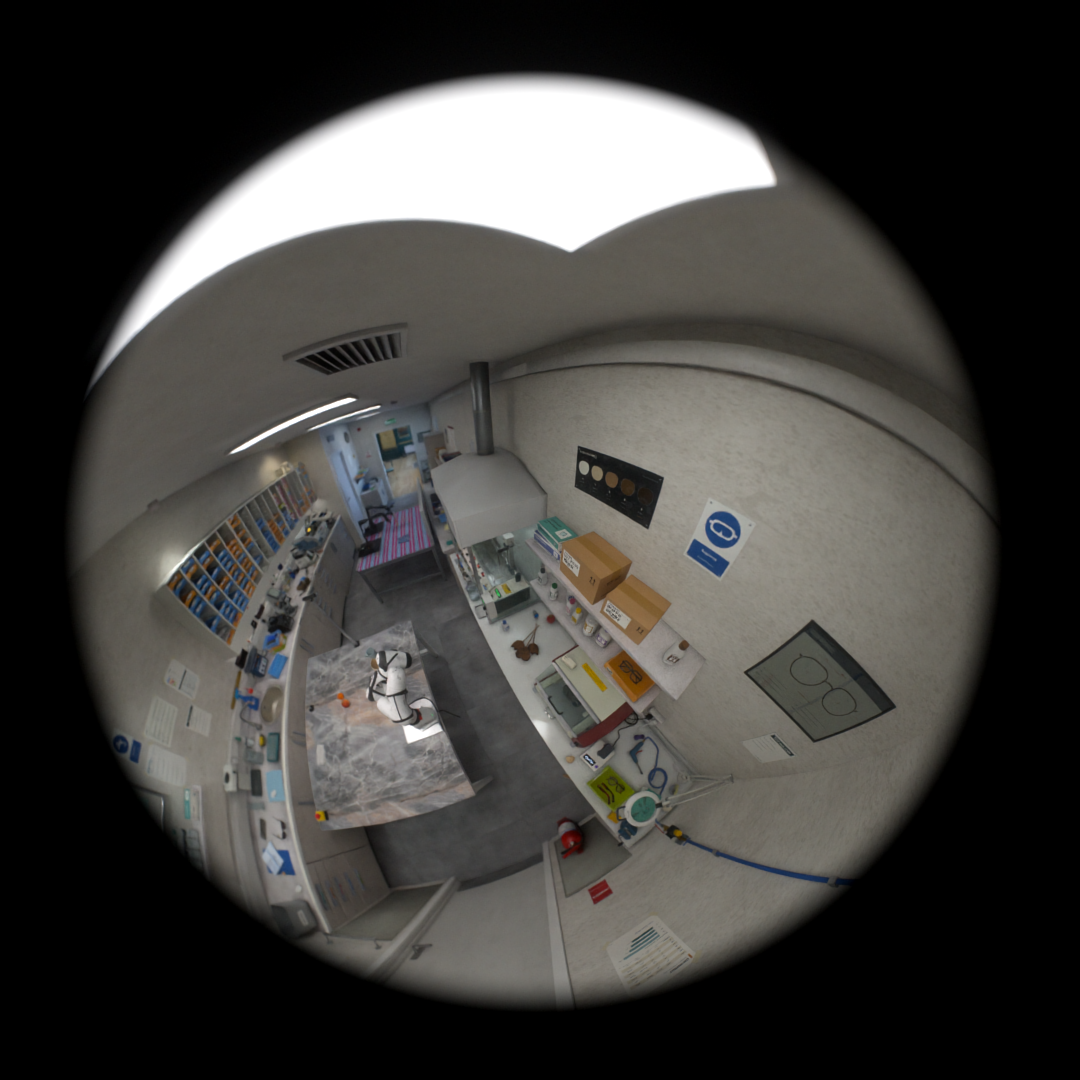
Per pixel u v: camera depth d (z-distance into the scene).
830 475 0.160
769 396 0.222
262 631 1.065
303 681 1.059
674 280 0.150
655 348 0.371
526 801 1.005
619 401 0.591
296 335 0.153
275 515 1.567
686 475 0.499
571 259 0.139
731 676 0.464
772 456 0.272
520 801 1.004
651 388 0.475
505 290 0.263
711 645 0.538
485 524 1.100
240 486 1.051
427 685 1.273
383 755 0.787
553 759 1.331
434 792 0.668
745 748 0.362
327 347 0.252
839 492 0.149
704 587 0.539
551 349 0.724
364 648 1.432
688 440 0.453
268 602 1.275
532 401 1.005
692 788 0.528
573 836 0.552
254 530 1.182
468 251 0.129
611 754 0.798
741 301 0.119
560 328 0.505
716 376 0.306
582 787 0.685
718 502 0.434
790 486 0.253
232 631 0.602
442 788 0.700
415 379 1.198
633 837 0.383
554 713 1.039
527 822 0.840
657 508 0.629
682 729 0.694
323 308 0.131
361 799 0.483
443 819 0.784
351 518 3.473
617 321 0.392
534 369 0.825
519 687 1.217
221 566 0.636
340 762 0.635
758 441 0.290
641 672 0.851
